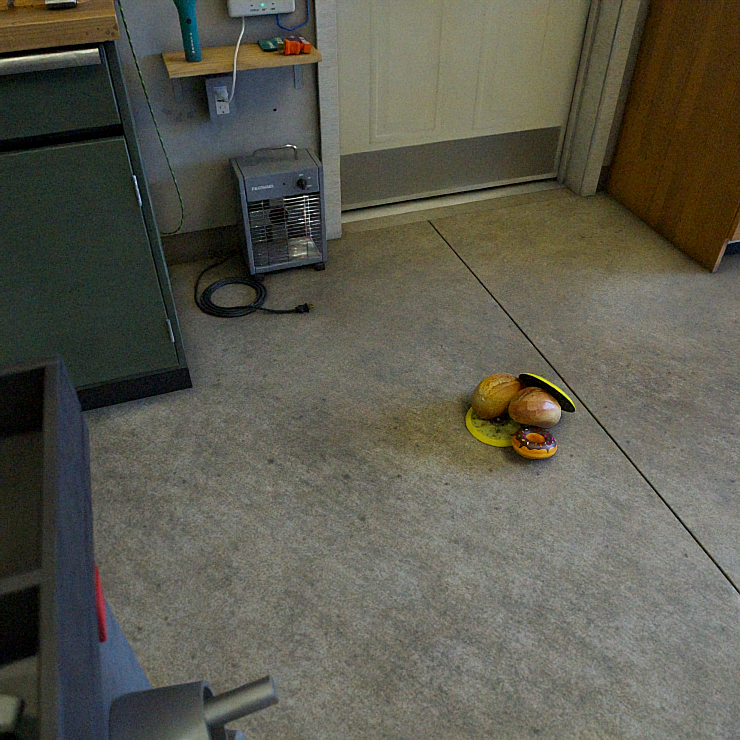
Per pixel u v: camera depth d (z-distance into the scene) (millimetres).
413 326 1812
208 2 1622
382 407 1575
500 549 1280
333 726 1034
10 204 1153
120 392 1563
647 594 1205
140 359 1454
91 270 1284
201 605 1190
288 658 1117
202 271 2004
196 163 1873
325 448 1477
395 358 1711
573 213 2302
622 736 1020
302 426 1528
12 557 280
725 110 1835
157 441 1492
